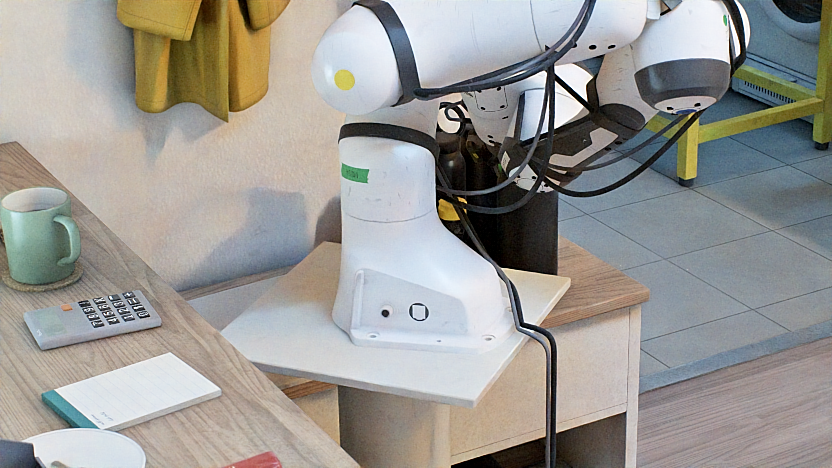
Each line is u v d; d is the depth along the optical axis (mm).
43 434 1711
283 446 1717
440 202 2637
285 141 2756
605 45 1892
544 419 2727
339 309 2107
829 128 4491
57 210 2034
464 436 2659
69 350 1914
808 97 4500
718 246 3969
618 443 2849
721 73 1920
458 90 1882
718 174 4371
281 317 2134
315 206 2823
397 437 2130
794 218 4108
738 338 3551
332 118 2784
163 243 2711
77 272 2089
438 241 2066
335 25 1927
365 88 1898
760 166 4415
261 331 2100
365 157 2013
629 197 4245
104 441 1704
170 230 2709
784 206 4175
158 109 2588
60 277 2066
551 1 1878
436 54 1917
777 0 4617
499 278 2225
